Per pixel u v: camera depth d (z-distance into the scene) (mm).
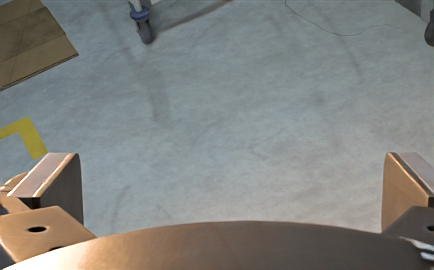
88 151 1989
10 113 2175
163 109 2064
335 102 1961
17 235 96
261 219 1709
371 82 1996
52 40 2411
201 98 2071
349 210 1683
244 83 2087
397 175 155
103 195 1856
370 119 1890
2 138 2094
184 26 2352
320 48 2145
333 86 2011
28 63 2335
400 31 2139
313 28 2223
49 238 95
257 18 2314
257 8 2355
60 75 2272
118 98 2137
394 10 2220
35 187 138
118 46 2333
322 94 1994
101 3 2546
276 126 1933
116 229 1764
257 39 2231
